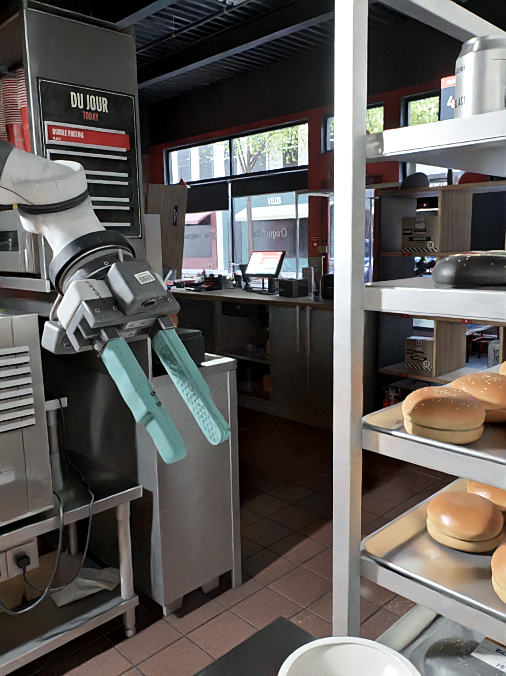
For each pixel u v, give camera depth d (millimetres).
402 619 830
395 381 4033
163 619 2061
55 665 1841
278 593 2200
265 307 4379
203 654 1877
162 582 1965
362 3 585
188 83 9301
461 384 753
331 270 9134
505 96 619
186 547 2030
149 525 1976
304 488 3120
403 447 631
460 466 585
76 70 1557
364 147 613
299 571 2339
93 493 1828
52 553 1964
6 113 1647
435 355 3560
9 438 1573
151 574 2011
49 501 1677
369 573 690
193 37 7262
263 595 2184
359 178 613
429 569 707
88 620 1827
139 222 1740
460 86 639
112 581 2012
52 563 1969
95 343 422
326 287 4029
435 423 656
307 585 2242
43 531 1657
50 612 1870
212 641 1937
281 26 6406
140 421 403
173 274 6014
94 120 1603
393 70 7026
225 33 7045
